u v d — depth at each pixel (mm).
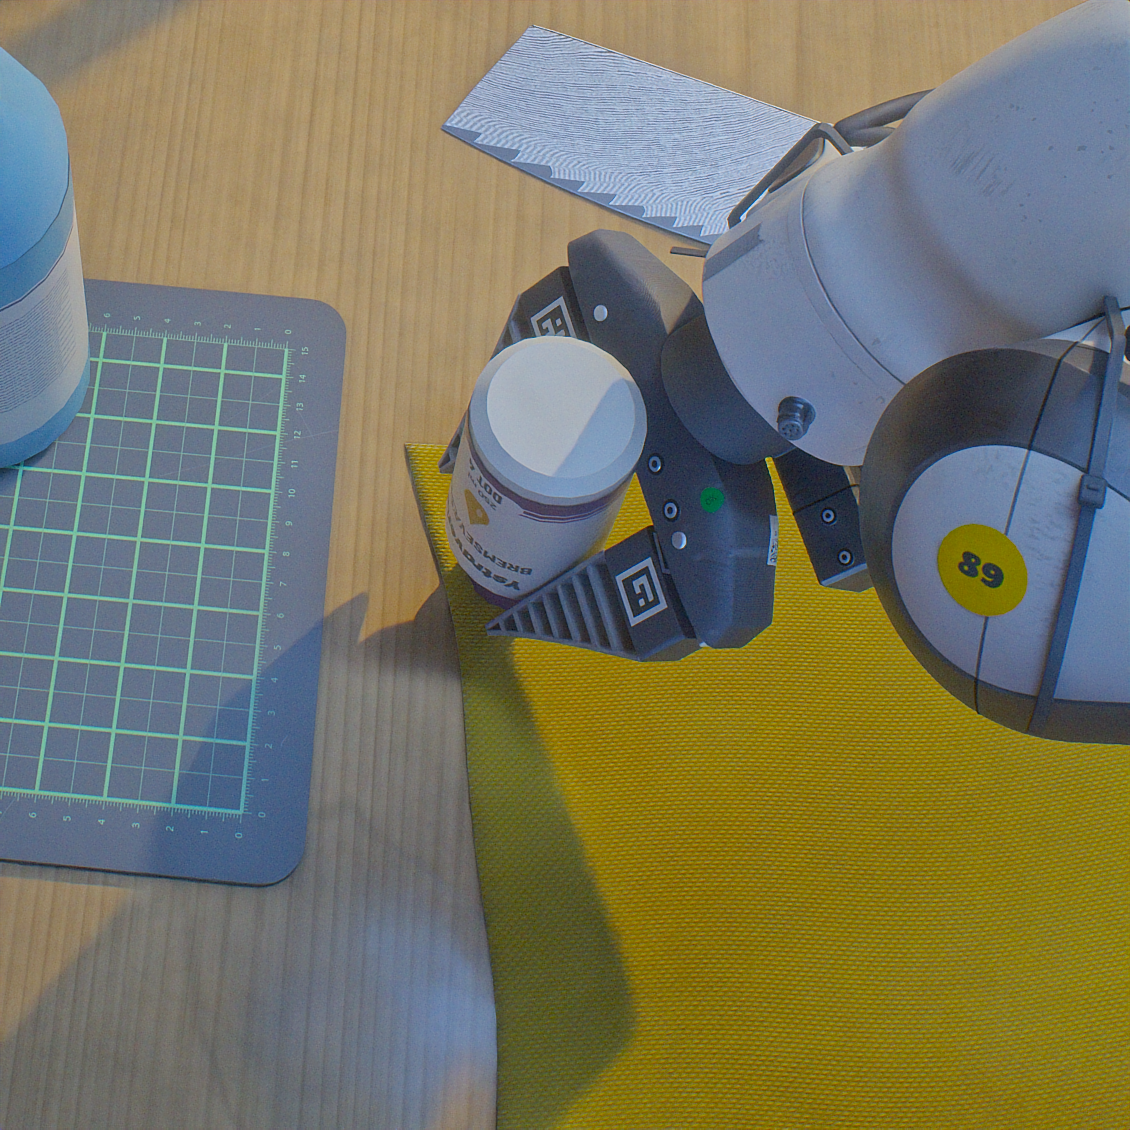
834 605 867
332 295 937
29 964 791
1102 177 612
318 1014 784
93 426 899
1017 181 626
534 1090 771
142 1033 780
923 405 579
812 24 1016
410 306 935
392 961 794
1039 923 805
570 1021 784
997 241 633
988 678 561
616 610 777
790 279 683
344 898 805
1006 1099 773
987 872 814
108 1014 783
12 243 741
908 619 573
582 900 806
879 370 671
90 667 846
